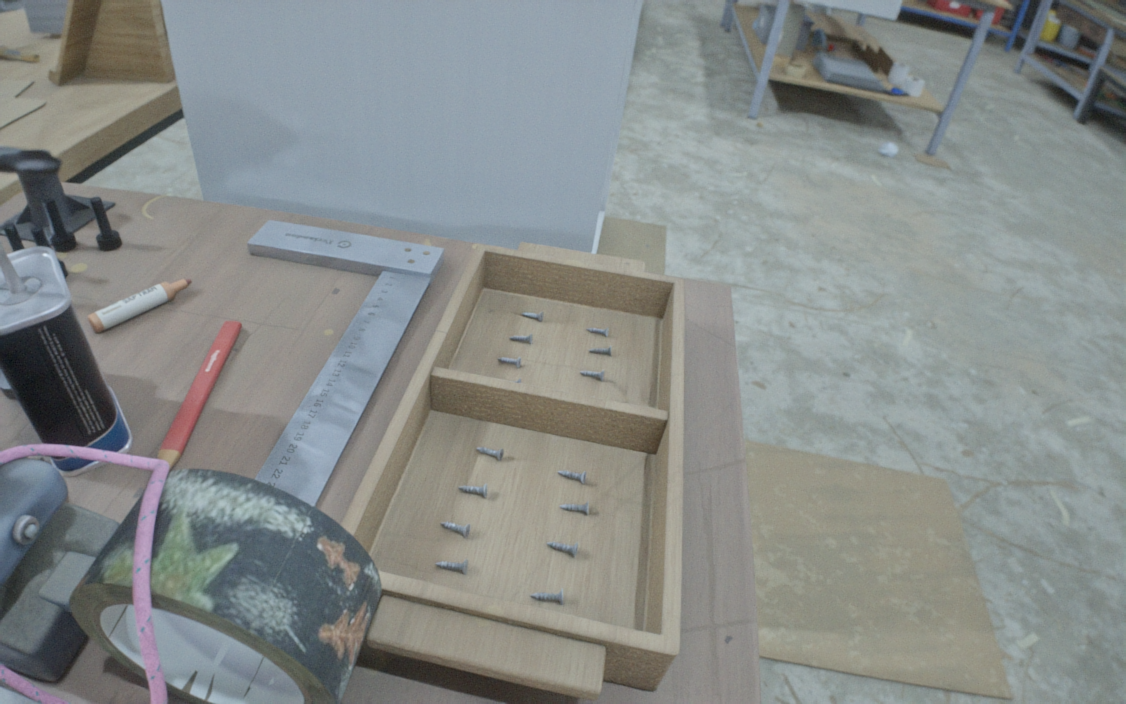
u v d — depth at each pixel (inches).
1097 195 120.86
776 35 117.13
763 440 61.15
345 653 9.21
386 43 22.55
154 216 22.91
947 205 106.01
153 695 7.99
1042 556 52.57
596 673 10.32
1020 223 104.17
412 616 10.85
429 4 21.36
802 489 56.70
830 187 106.26
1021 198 112.92
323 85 24.06
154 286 18.76
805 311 77.81
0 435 14.90
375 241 21.43
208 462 14.79
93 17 34.55
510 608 10.90
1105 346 78.17
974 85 175.72
